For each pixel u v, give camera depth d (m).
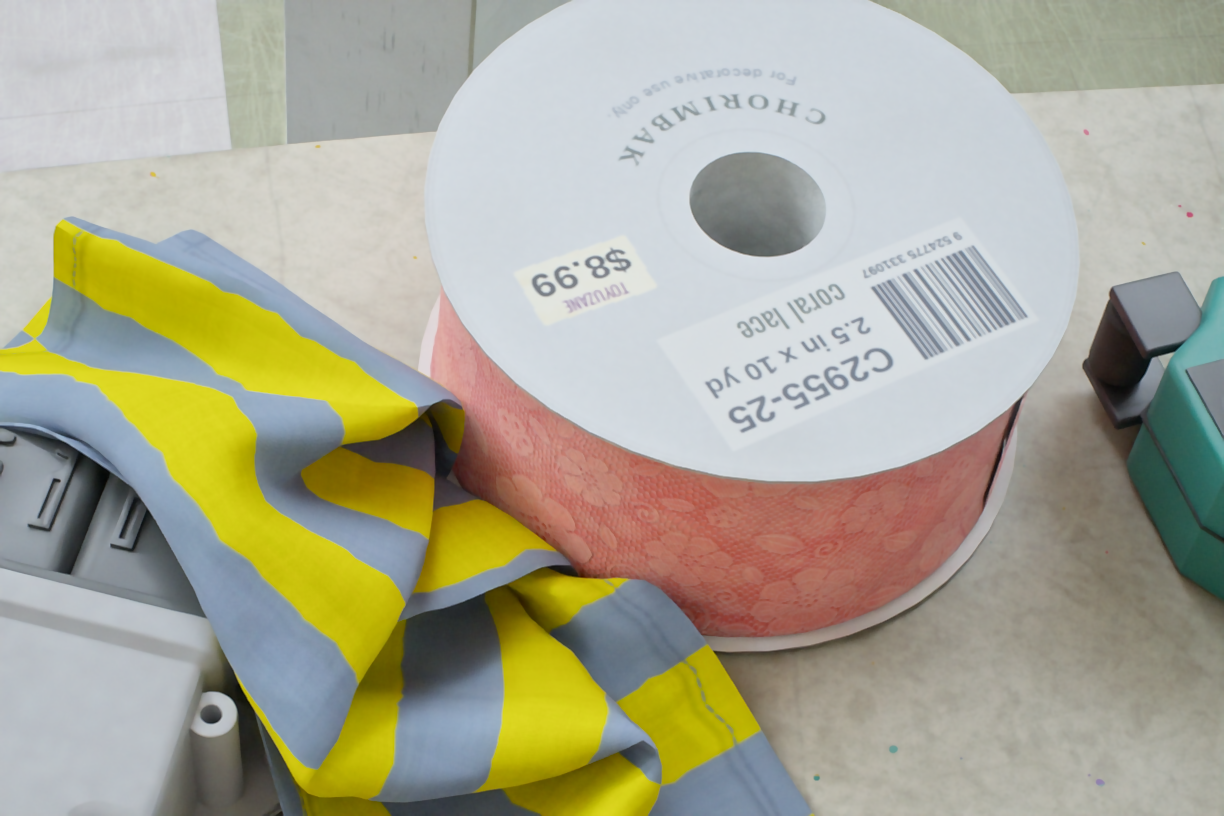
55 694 0.479
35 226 0.591
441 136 0.526
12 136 1.755
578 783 0.506
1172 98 0.633
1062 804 0.524
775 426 0.490
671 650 0.525
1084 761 0.530
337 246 0.592
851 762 0.527
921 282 0.511
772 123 0.532
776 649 0.538
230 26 1.820
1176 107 0.632
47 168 0.601
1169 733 0.534
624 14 0.547
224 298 0.537
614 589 0.524
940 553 0.546
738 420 0.491
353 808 0.510
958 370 0.500
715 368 0.497
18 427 0.510
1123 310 0.549
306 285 0.586
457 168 0.521
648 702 0.526
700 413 0.491
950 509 0.530
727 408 0.492
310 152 0.607
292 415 0.496
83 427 0.498
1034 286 0.513
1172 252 0.606
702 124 0.531
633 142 0.527
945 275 0.513
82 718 0.477
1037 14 1.871
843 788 0.524
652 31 0.545
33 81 1.783
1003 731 0.533
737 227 0.548
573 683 0.509
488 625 0.529
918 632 0.544
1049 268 0.516
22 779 0.469
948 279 0.512
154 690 0.481
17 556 0.495
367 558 0.494
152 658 0.485
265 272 0.587
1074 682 0.540
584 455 0.503
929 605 0.548
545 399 0.491
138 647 0.485
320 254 0.591
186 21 1.821
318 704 0.475
